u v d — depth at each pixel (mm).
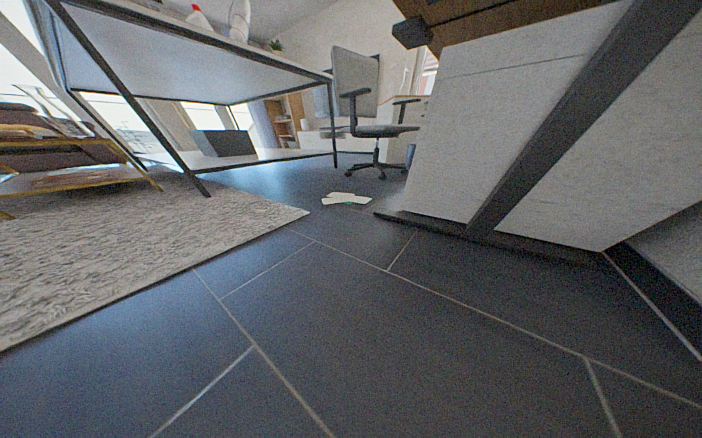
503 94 354
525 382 228
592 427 192
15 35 1697
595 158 339
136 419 205
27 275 423
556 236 458
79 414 210
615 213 371
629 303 327
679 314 286
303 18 2486
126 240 562
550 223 448
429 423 197
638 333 279
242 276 413
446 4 345
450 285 375
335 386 228
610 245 409
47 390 231
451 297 348
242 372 244
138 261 463
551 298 340
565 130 285
